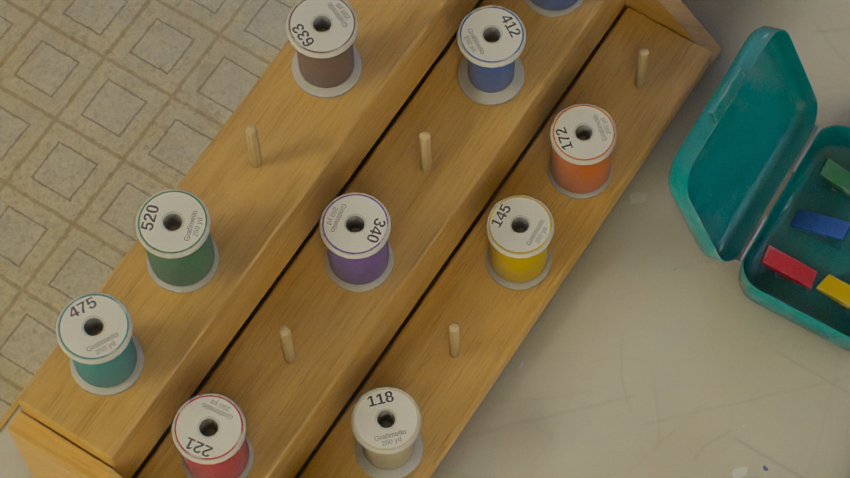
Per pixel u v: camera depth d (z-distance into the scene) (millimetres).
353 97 1097
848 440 1141
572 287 1175
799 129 1185
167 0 2159
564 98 1200
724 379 1154
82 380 1040
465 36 1114
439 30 1136
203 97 2119
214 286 1060
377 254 1082
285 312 1104
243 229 1071
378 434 1084
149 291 1060
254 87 1222
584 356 1160
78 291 2045
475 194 1146
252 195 1078
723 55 1226
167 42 2141
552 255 1165
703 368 1157
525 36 1114
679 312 1169
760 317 1167
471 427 1146
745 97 1145
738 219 1166
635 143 1189
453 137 1140
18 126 2109
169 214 1029
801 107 1185
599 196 1177
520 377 1156
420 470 1121
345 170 1118
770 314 1168
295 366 1094
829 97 1215
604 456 1139
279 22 2148
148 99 2118
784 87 1172
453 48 1159
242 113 1095
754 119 1157
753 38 1131
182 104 2116
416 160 1135
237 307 1080
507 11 1119
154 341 1050
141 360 1043
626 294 1173
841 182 1181
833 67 1222
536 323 1167
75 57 2136
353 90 1099
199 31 2145
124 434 1033
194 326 1053
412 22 1113
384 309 1105
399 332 1166
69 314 1010
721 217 1156
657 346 1162
